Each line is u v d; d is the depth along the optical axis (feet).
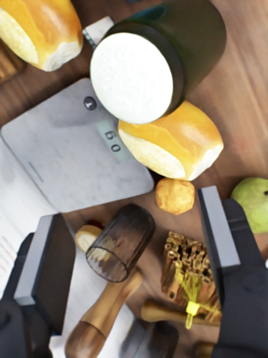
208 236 0.334
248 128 1.223
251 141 1.245
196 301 1.567
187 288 1.577
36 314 0.326
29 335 0.297
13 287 0.350
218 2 1.041
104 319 1.732
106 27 1.194
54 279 0.368
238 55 1.100
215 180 1.411
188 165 1.188
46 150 1.680
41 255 0.359
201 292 1.508
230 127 1.251
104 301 1.811
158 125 1.141
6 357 0.272
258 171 1.301
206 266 1.542
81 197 1.765
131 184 1.553
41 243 0.374
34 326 0.318
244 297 0.271
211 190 0.387
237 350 0.229
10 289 0.348
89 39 1.146
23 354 0.271
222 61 1.133
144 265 1.954
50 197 1.885
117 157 1.496
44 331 0.336
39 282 0.332
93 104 1.382
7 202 1.813
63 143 1.599
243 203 1.201
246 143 1.258
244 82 1.139
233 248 0.316
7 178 1.841
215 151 1.185
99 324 1.704
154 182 1.494
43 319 0.338
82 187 1.717
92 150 1.542
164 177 1.523
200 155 1.161
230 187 1.398
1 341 0.284
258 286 0.271
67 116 1.493
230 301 0.271
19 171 1.905
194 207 1.544
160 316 2.004
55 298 0.362
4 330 0.292
